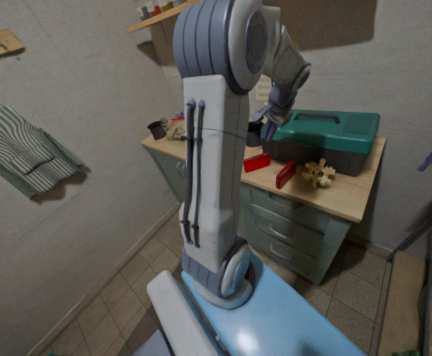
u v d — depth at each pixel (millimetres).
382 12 551
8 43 768
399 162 779
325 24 646
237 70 177
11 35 768
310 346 298
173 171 1370
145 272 1490
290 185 701
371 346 903
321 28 659
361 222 1112
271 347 309
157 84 1338
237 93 208
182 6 725
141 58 1201
